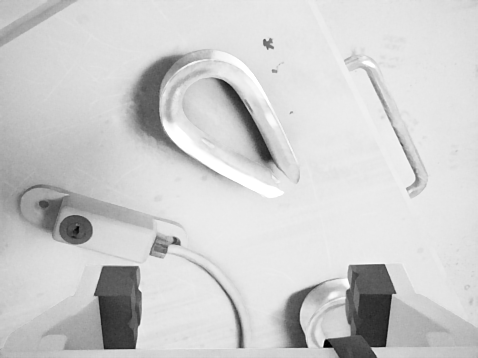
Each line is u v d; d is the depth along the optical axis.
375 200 0.329
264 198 0.322
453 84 1.081
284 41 0.289
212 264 0.330
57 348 0.147
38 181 0.305
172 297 0.341
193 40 0.285
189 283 0.338
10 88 0.286
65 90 0.288
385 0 1.010
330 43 0.293
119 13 0.277
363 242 0.339
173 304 0.343
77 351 0.135
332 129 0.310
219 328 0.353
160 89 0.291
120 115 0.296
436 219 1.190
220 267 0.336
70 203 0.299
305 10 0.285
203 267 0.331
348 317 0.185
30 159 0.300
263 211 0.325
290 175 0.299
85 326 0.165
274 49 0.291
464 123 1.114
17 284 0.328
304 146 0.312
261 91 0.280
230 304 0.347
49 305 0.335
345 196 0.326
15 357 0.133
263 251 0.335
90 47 0.282
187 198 0.317
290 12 0.284
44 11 0.276
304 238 0.334
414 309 0.161
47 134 0.296
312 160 0.316
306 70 0.296
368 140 0.314
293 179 0.300
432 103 1.092
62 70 0.285
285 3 0.282
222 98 0.298
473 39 1.052
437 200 1.173
